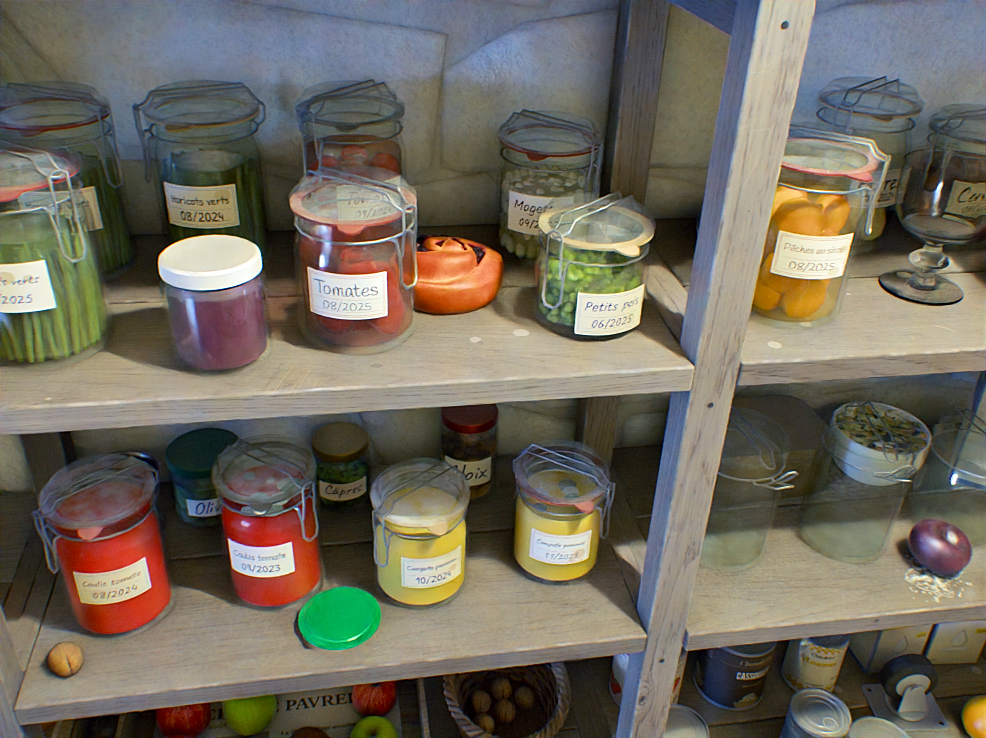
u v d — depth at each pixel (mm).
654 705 1030
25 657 912
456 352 794
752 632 983
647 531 1103
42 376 737
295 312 844
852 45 1019
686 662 1409
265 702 1241
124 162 952
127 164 951
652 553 935
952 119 1032
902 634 1367
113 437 1115
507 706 1284
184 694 891
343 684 923
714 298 759
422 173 1016
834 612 1003
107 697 876
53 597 979
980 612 1031
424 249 844
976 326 872
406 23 931
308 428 1158
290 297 869
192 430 1129
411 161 1002
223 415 734
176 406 722
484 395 767
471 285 836
